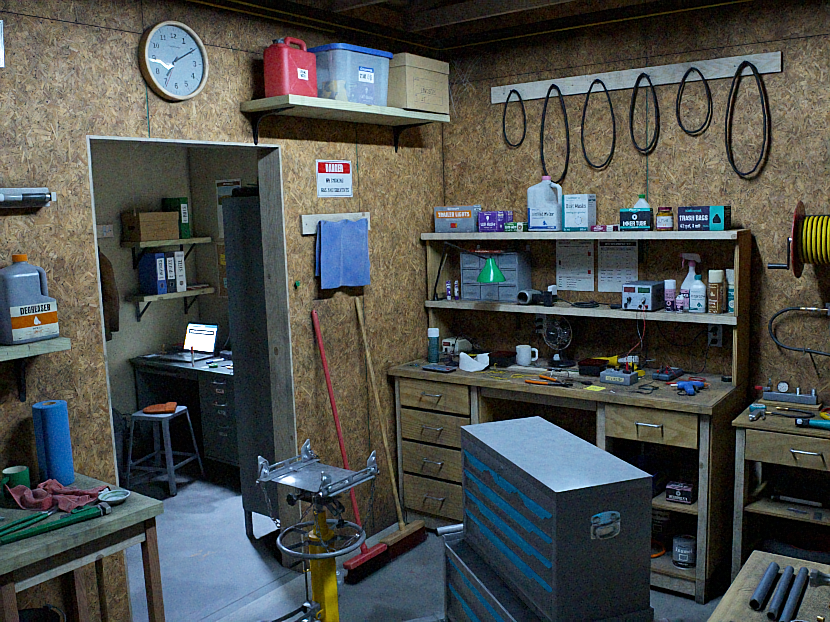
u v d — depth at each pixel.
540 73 4.118
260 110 3.321
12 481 2.451
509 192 4.319
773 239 3.536
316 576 2.955
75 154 2.729
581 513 1.813
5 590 2.057
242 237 3.965
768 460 3.226
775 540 3.376
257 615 3.393
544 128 4.145
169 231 5.547
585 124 4.006
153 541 2.438
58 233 2.694
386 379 4.230
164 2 2.986
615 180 3.950
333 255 3.732
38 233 2.636
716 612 1.775
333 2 3.713
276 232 3.590
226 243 4.044
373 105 3.565
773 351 3.597
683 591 3.389
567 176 4.103
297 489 2.931
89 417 2.825
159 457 5.298
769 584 1.853
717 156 3.637
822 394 3.491
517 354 4.128
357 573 3.666
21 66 2.553
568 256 4.152
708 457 3.251
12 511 2.380
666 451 3.967
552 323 4.022
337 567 3.838
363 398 4.082
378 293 4.139
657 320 3.911
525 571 1.975
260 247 3.895
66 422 2.598
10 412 2.586
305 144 3.647
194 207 5.942
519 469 1.968
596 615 1.861
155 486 5.069
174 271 5.597
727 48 3.546
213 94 3.203
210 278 5.933
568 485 1.824
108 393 2.884
